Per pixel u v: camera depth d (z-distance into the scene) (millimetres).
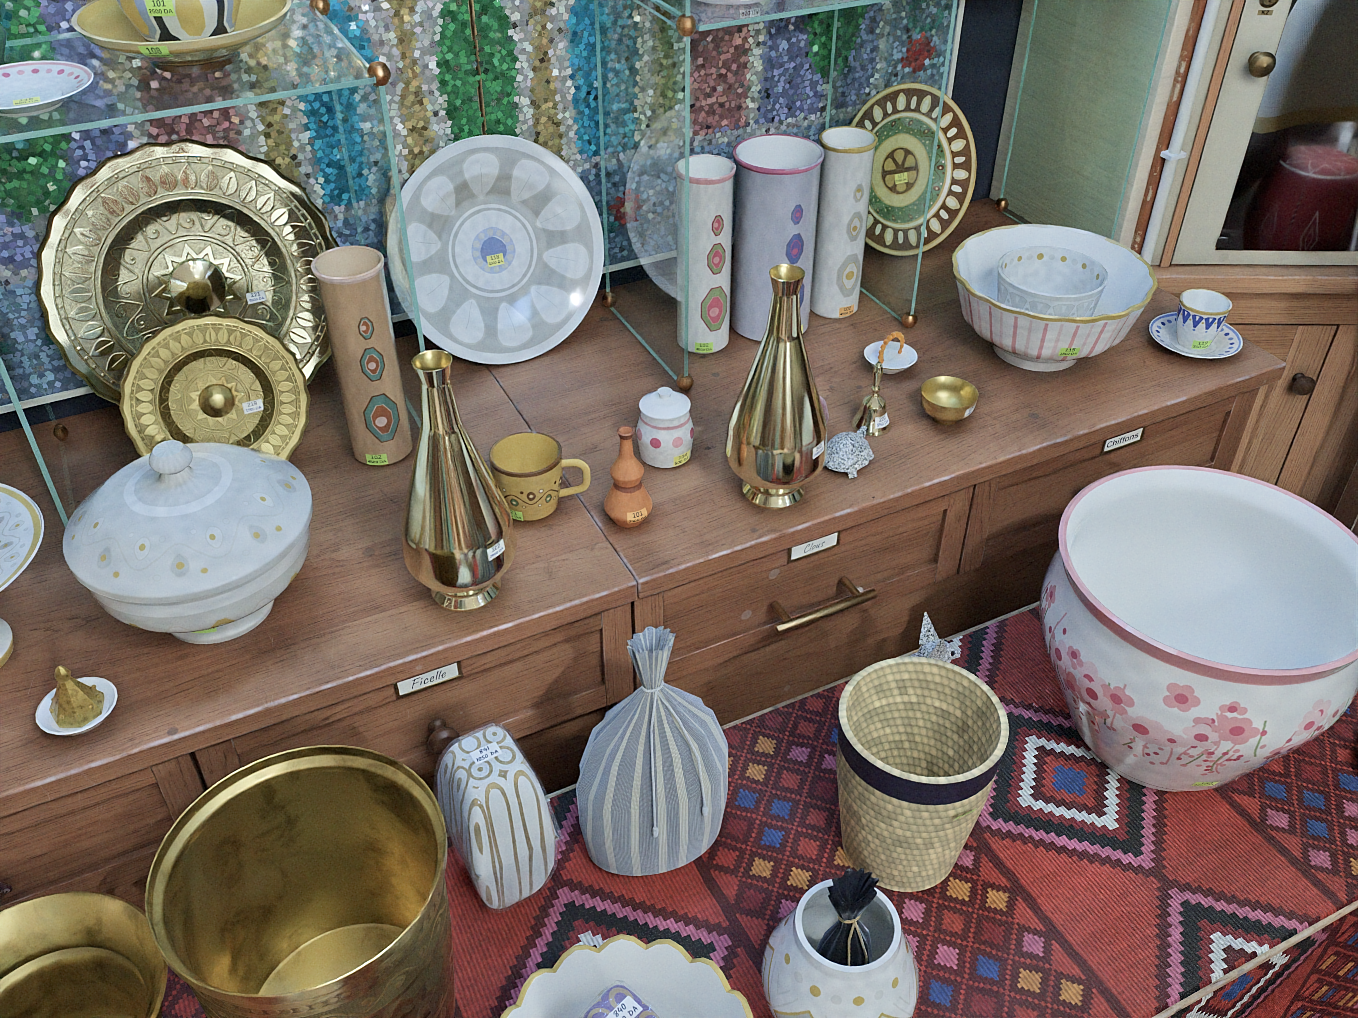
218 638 1183
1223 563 1389
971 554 1539
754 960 1166
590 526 1329
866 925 1131
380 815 1093
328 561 1283
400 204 1225
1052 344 1488
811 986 1013
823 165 1562
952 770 1257
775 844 1270
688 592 1329
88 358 1388
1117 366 1589
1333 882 1234
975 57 1822
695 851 1223
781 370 1245
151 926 918
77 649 1180
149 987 962
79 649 1180
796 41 1638
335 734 1217
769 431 1271
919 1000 1134
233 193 1395
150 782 1132
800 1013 1025
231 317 1338
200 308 1432
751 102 1661
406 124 1457
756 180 1494
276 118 1383
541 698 1329
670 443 1384
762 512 1348
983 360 1600
